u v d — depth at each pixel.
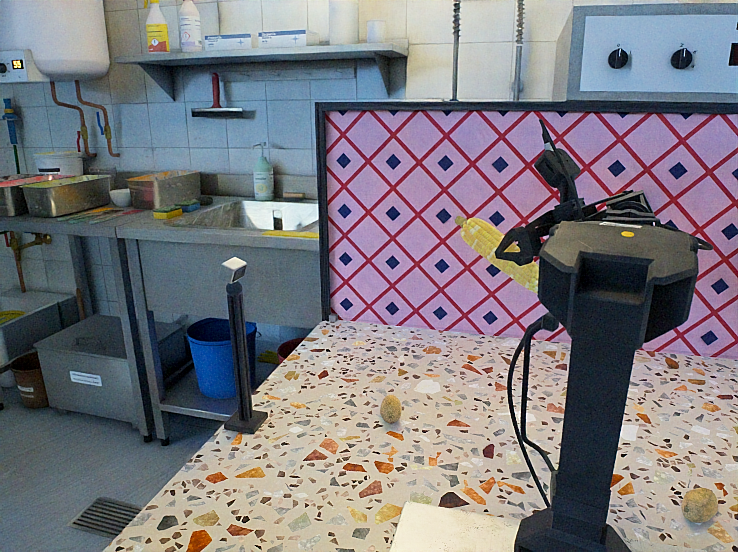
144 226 1.814
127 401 2.151
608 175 1.158
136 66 2.380
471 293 1.323
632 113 1.109
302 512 0.754
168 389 2.136
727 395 1.046
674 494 0.777
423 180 1.272
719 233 1.131
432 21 1.997
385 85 2.049
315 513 0.752
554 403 1.030
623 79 1.240
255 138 2.329
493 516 0.720
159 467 1.971
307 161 2.297
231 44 2.035
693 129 1.086
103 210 2.086
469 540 0.679
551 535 0.451
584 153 1.159
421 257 1.331
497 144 1.203
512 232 0.741
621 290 0.338
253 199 2.330
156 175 2.275
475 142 1.214
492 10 1.931
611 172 1.155
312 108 2.221
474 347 1.276
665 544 0.664
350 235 1.364
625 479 0.813
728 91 1.187
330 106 1.265
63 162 2.395
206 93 2.328
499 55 1.970
